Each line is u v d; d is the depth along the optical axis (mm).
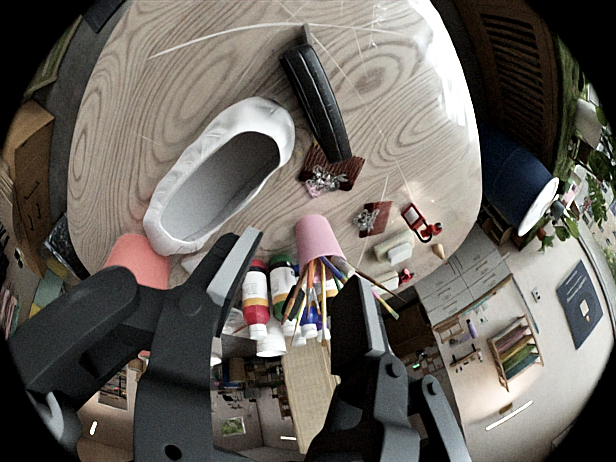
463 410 1120
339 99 223
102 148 168
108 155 181
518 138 730
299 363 1741
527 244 1300
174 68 141
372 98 226
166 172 242
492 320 1389
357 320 66
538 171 514
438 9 387
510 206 723
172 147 219
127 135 177
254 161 269
